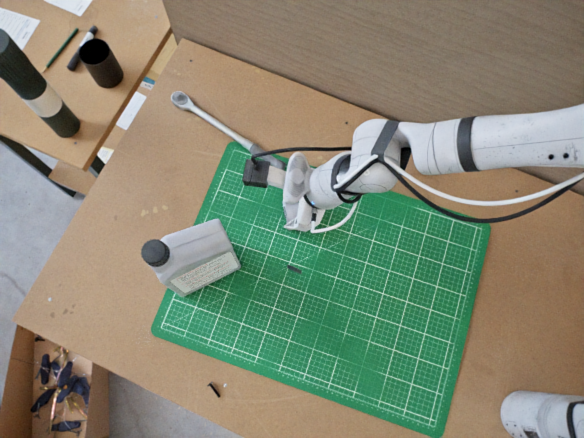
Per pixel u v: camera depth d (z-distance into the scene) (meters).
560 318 0.975
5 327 1.775
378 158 0.652
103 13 1.244
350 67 1.017
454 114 1.010
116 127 1.770
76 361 1.737
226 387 0.938
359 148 0.680
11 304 1.800
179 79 1.140
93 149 1.132
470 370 0.946
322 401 0.930
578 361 0.950
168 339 0.962
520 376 0.942
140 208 1.046
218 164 1.076
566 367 0.947
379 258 1.009
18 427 1.590
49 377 1.721
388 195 1.050
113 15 1.242
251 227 1.030
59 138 1.140
